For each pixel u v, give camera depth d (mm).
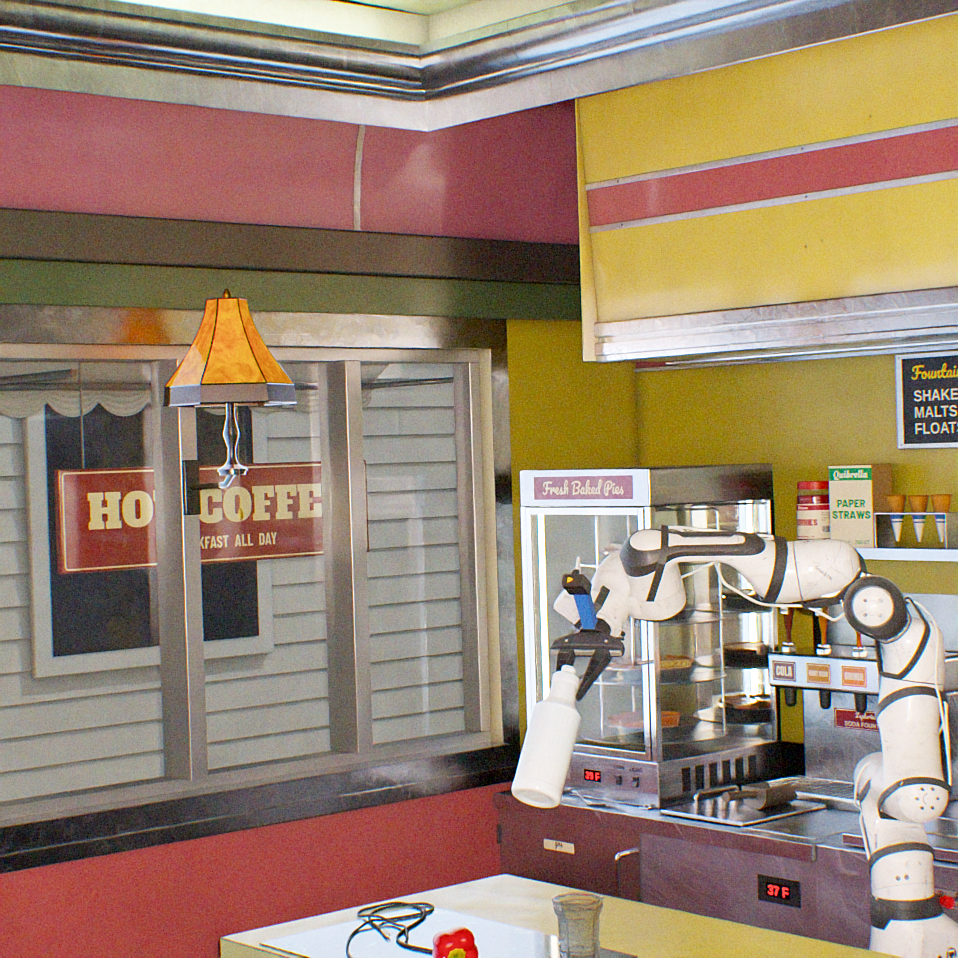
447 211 5142
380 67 4502
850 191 4457
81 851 4420
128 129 4489
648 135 4904
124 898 4501
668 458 5550
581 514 4973
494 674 5299
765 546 3537
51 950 4377
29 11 3907
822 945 3294
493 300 5235
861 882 4236
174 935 4589
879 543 4816
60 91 4356
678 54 4122
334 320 4921
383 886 5002
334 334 4920
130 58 4151
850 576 3516
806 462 5176
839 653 4885
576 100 5072
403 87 4622
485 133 5183
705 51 4066
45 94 4334
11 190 4312
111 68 4165
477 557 5292
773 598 3548
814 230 4549
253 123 4707
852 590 3456
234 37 4231
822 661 4842
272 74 4391
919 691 3453
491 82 4518
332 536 5007
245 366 4398
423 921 3540
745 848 4465
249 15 4507
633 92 4925
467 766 5194
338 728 5013
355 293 4928
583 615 3540
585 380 5500
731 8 3900
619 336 5058
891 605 3433
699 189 4798
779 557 3524
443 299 5119
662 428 5564
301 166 4822
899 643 3481
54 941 4382
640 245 4968
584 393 5497
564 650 3542
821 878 4319
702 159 4780
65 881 4402
